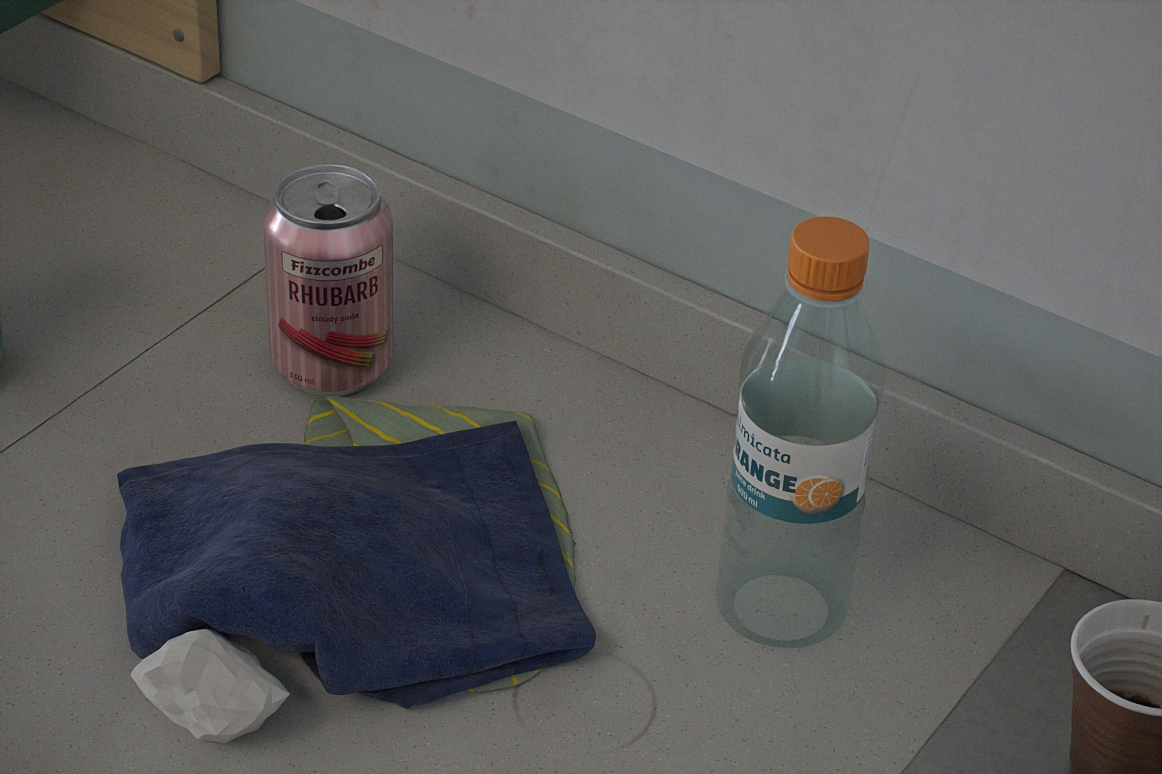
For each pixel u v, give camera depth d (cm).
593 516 119.1
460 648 108.1
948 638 113.4
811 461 104.7
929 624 114.1
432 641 108.3
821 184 116.9
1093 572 116.6
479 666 108.2
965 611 115.0
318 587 106.7
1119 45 103.1
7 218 137.1
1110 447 114.6
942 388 119.0
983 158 110.4
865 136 113.8
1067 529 116.2
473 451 121.0
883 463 121.2
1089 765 104.3
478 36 125.5
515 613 111.1
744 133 118.1
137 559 112.2
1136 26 102.1
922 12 108.3
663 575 116.0
